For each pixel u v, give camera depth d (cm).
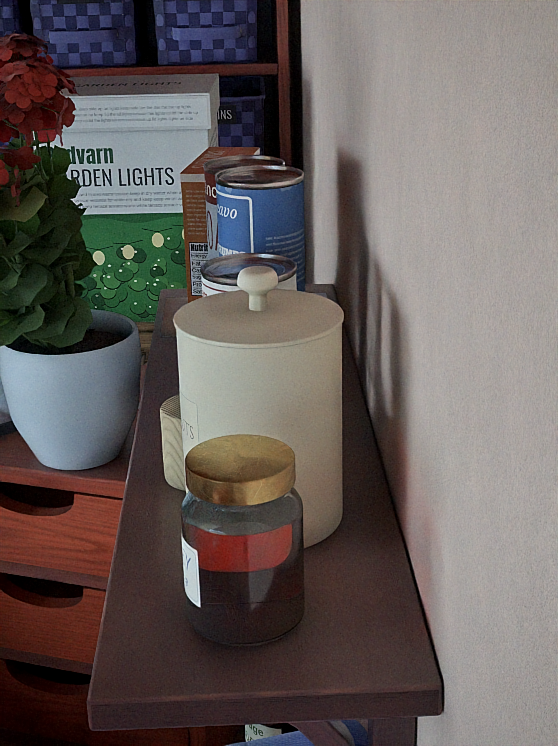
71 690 120.8
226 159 108.7
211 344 73.6
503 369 47.7
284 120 188.4
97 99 157.1
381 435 92.7
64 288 105.6
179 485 87.6
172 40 184.7
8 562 116.1
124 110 157.6
